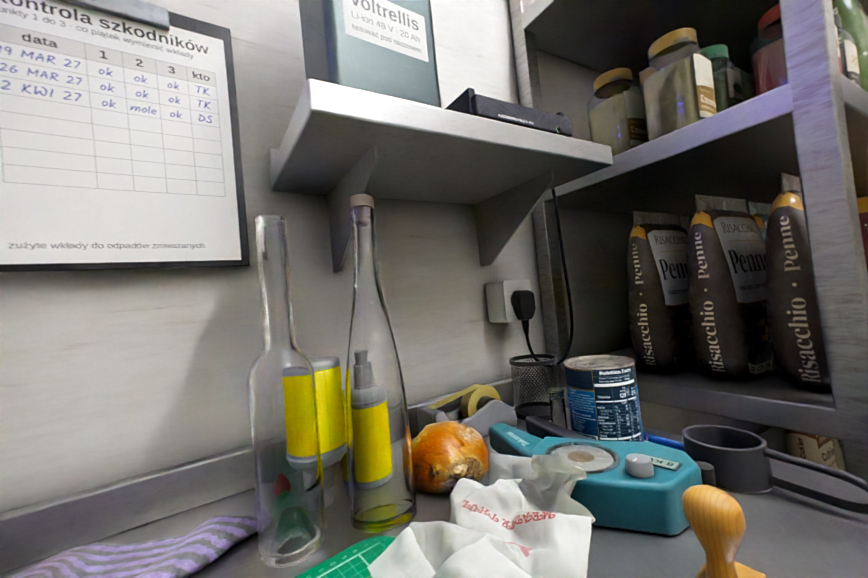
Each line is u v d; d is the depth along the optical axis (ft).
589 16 2.521
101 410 1.384
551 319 2.514
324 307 1.828
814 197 1.413
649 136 2.120
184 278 1.544
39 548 1.236
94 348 1.388
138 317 1.458
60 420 1.331
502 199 2.123
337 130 1.201
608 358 1.710
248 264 1.603
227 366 1.595
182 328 1.526
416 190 1.932
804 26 1.419
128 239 1.403
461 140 1.367
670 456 1.186
